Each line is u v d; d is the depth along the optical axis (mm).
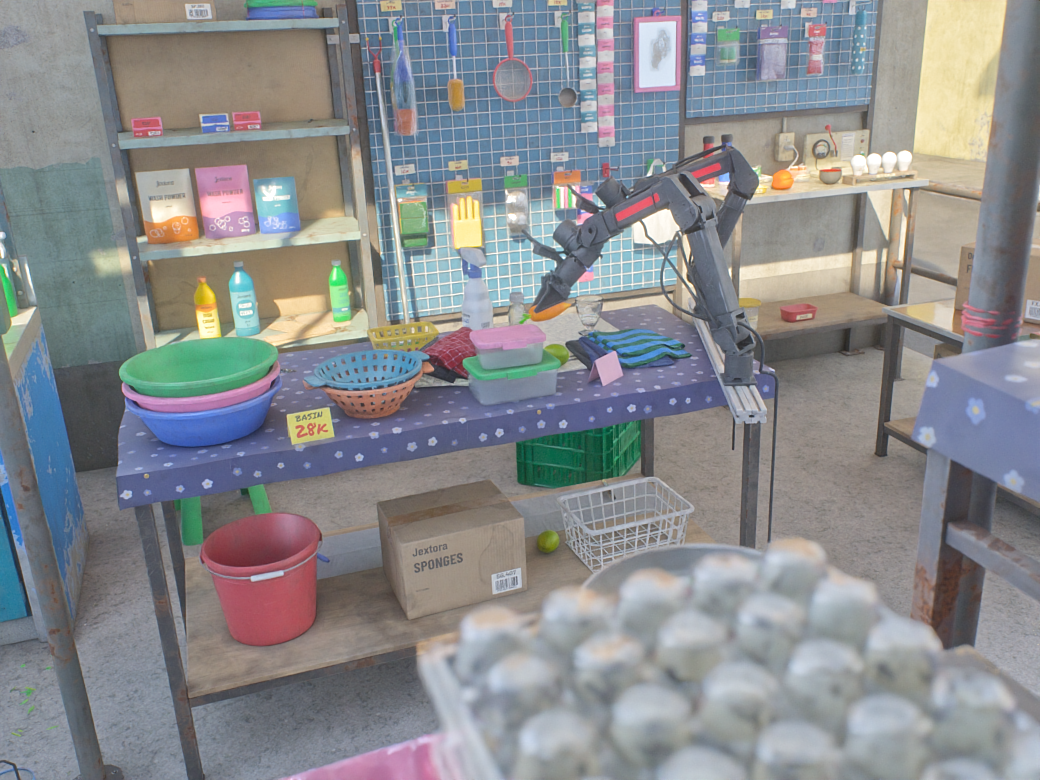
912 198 4073
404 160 3723
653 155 4051
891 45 4305
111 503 3478
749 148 4238
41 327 2948
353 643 2202
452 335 2294
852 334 4688
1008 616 2620
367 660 2178
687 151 4147
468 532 2266
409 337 2435
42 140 3350
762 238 4402
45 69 3287
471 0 3612
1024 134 852
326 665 2145
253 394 1961
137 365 2024
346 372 2176
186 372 2115
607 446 3338
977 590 1014
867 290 4684
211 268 3644
